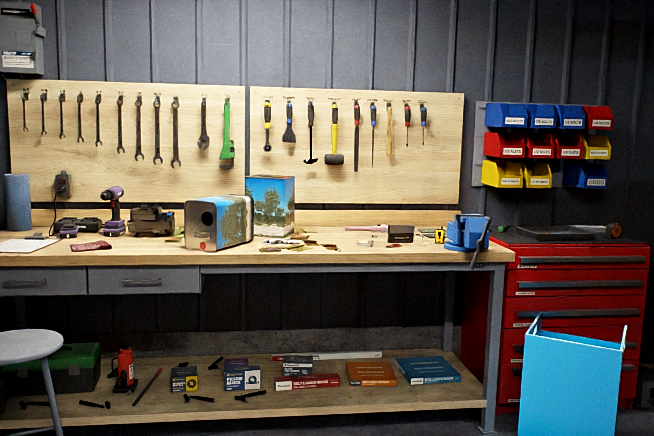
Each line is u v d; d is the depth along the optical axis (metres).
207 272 2.599
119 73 3.105
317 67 3.241
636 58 3.487
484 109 3.384
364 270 2.697
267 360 3.299
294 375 3.091
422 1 3.267
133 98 3.095
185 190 3.201
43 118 3.010
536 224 3.554
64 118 3.063
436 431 2.909
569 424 2.544
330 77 3.242
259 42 3.179
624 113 3.528
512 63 3.388
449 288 3.442
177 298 3.320
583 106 3.285
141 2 3.069
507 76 3.396
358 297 3.467
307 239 2.923
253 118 3.195
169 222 2.882
